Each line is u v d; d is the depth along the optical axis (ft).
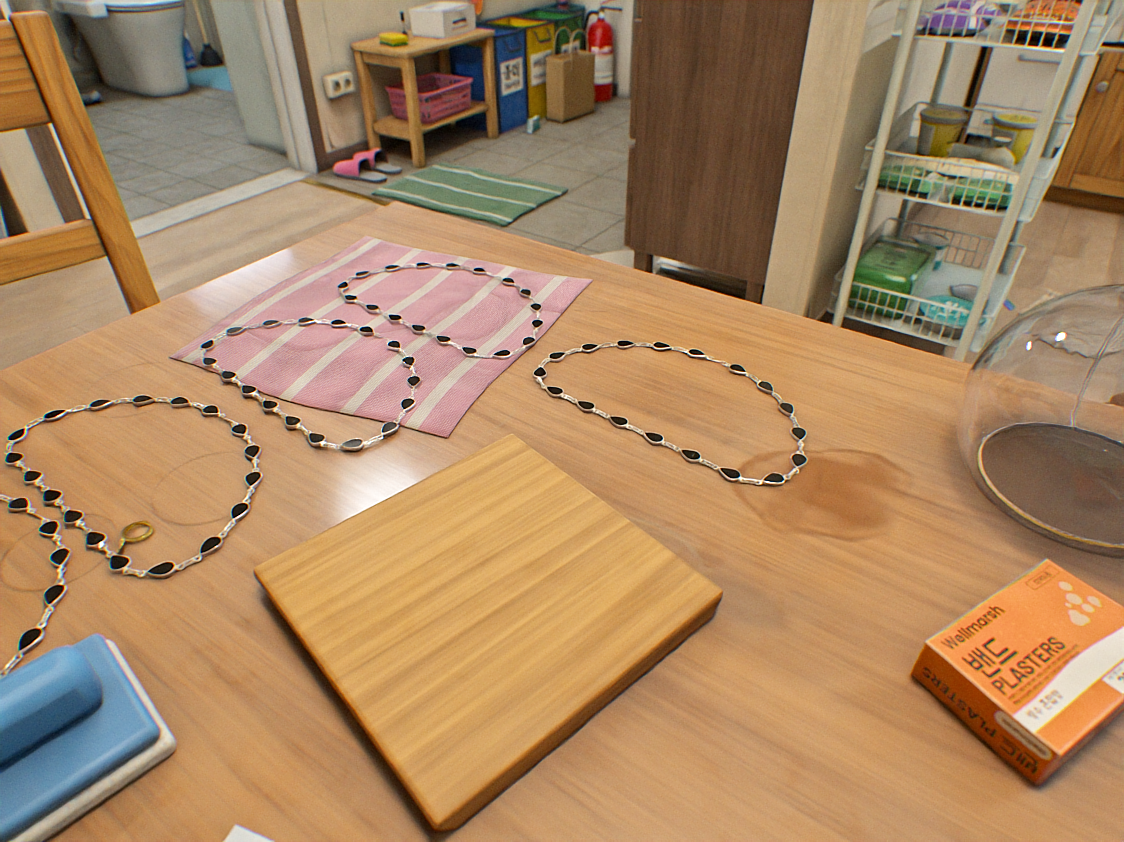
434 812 0.821
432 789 0.842
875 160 5.007
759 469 1.346
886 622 1.076
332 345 1.694
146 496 1.300
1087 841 0.836
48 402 1.528
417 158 9.807
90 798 0.860
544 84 11.528
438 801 0.831
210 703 0.980
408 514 1.194
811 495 1.287
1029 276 7.237
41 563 1.178
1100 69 7.833
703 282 7.163
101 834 0.849
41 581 1.149
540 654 0.983
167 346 1.701
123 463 1.372
